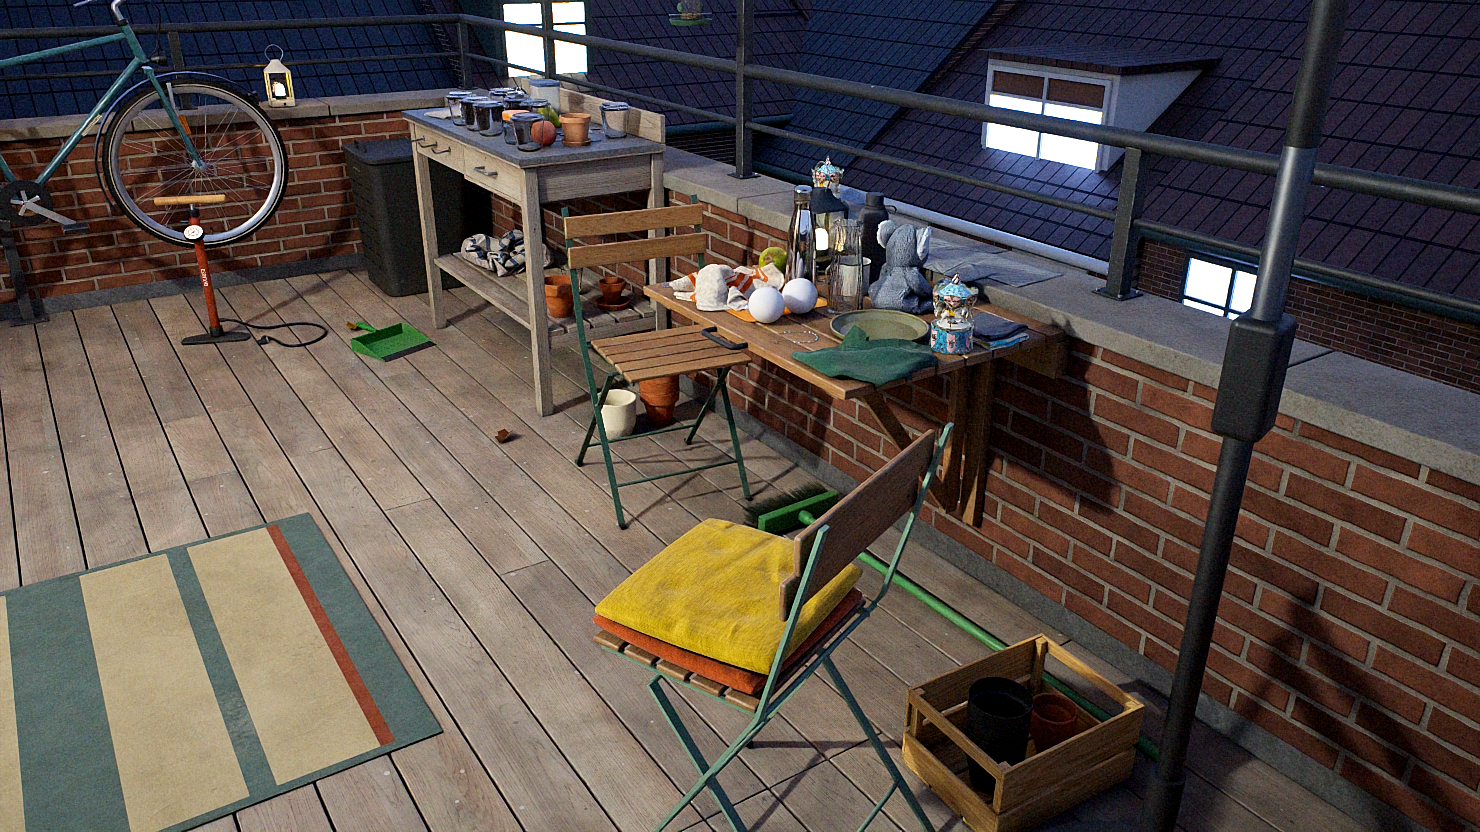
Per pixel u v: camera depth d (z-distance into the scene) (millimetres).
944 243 2825
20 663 2432
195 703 2311
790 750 2199
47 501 3128
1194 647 1528
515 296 3976
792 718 2288
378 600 2694
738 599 1727
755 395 3497
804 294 2375
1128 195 2338
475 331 4473
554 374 4047
